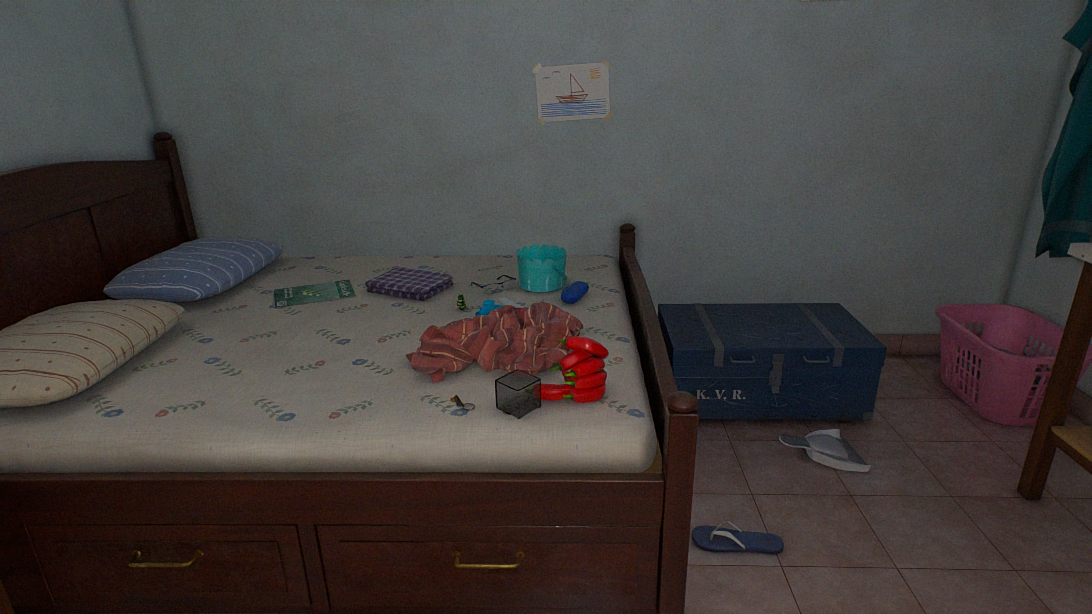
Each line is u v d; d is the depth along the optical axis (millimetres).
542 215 2773
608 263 2599
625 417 1505
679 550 1491
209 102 2647
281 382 1725
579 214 2767
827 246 2783
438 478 1457
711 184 2702
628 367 1751
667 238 2793
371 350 1888
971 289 2833
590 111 2609
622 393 1615
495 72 2568
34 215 2009
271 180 2757
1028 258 2701
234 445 1491
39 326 1736
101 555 1562
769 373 2349
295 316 2133
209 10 2521
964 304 2702
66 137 2219
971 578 1717
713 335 2413
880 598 1659
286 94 2626
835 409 2394
